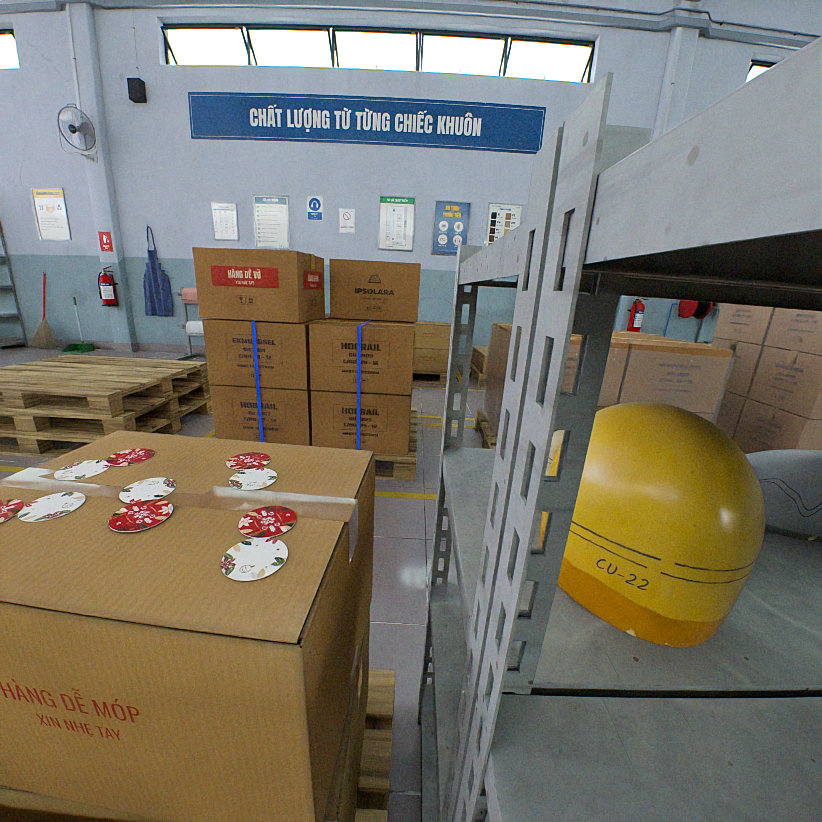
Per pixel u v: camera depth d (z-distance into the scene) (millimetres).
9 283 4880
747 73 3994
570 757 221
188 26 3977
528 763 217
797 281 168
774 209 61
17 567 315
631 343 1825
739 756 221
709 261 167
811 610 338
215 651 280
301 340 1835
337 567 375
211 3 3858
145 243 4704
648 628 297
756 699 256
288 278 1738
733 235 70
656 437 292
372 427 1961
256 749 316
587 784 207
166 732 317
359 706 579
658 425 298
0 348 4757
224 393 1929
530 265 202
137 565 331
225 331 1829
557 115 4190
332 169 4413
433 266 4738
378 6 3853
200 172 4441
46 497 417
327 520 413
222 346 1852
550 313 161
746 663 284
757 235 64
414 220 4561
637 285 586
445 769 460
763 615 332
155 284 4808
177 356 4903
